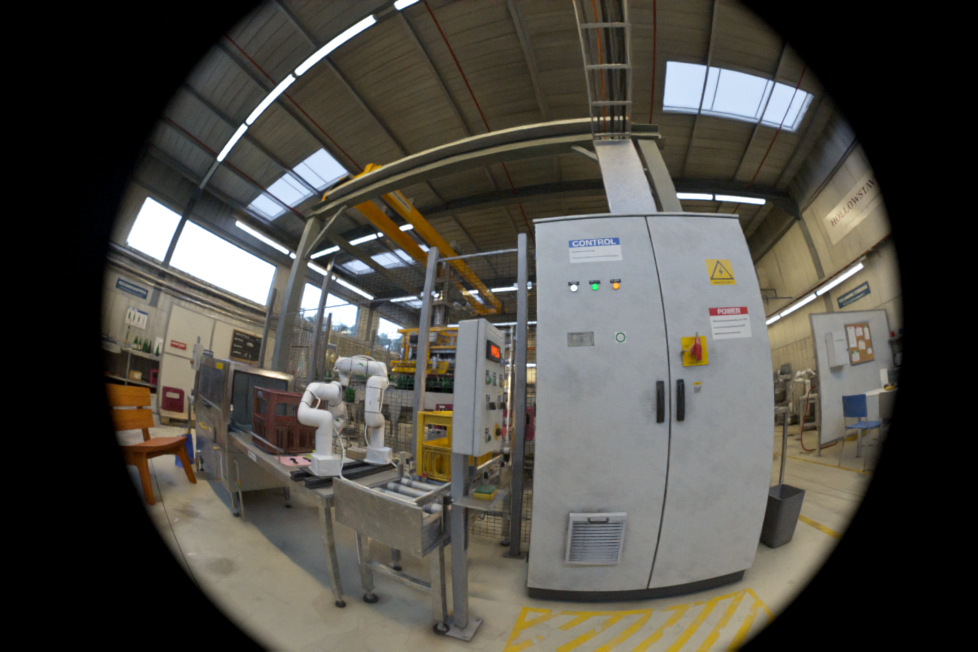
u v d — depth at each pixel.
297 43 1.837
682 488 0.894
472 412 0.839
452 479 0.888
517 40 2.495
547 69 2.962
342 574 0.903
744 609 0.419
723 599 0.552
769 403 0.846
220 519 0.839
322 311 2.470
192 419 2.137
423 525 0.733
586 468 1.054
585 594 0.882
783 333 4.795
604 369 1.147
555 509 1.036
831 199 2.353
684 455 0.936
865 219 1.580
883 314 1.414
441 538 0.804
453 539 0.819
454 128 4.178
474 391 0.857
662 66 2.452
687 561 0.760
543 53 2.685
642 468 0.981
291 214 5.926
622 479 0.994
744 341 0.964
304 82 2.595
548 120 3.941
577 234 1.347
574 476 1.058
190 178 3.423
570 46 2.509
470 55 2.752
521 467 1.560
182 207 3.438
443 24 2.176
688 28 1.657
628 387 1.096
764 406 0.853
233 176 4.060
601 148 1.696
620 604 0.785
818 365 1.912
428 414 1.355
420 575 1.083
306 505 1.590
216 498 1.029
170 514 0.541
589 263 1.290
